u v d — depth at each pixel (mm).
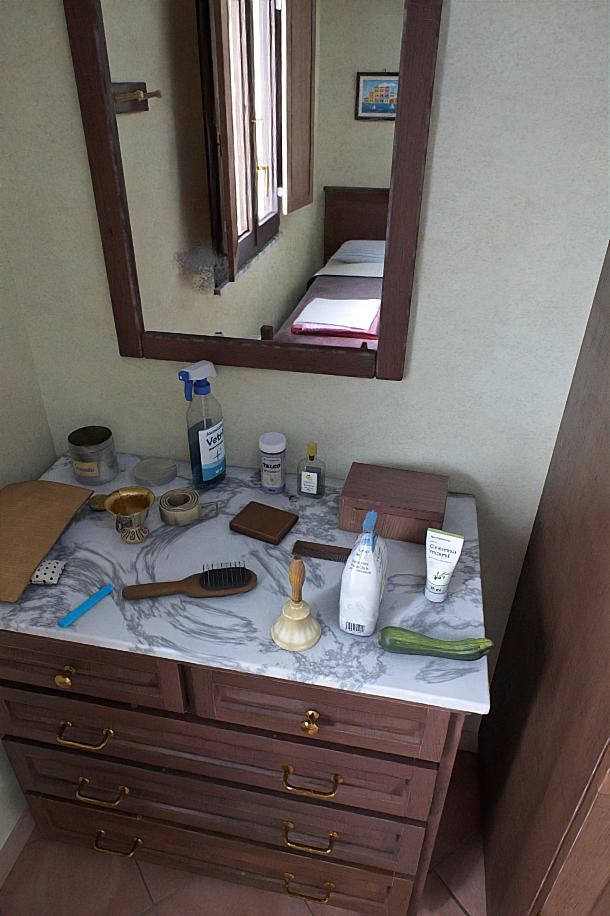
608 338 960
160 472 1359
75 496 1227
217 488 1336
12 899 1449
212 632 988
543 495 1272
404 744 997
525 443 1241
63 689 1115
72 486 1254
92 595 1047
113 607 1034
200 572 1108
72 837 1433
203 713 1065
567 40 893
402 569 1118
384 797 1093
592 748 828
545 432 1220
